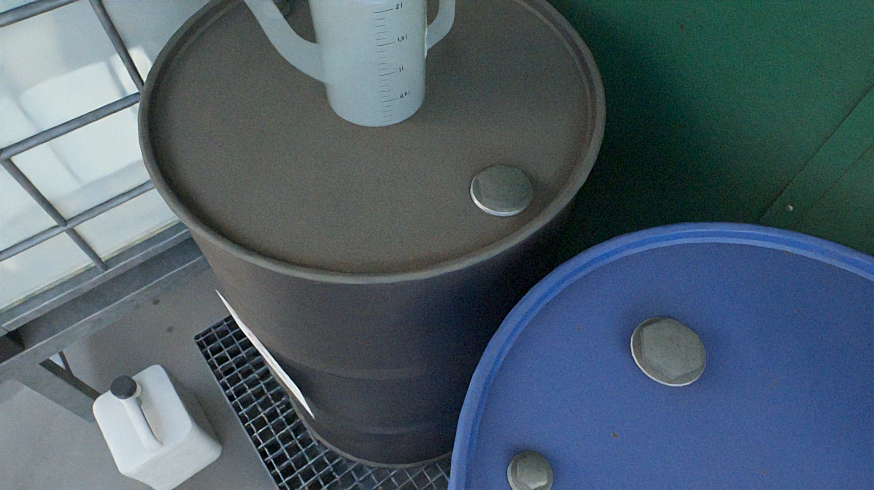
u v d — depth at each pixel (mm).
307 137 717
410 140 717
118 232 1275
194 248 1477
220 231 642
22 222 1117
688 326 587
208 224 646
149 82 741
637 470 512
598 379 556
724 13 774
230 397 1494
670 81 900
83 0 915
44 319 1369
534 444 523
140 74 1054
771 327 587
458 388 966
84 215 1173
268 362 1136
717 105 853
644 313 594
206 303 1916
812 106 742
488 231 646
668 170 998
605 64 991
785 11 710
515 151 709
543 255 750
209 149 705
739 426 534
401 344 748
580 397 546
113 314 1431
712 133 885
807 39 706
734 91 820
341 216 654
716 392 551
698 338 556
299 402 1106
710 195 951
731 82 816
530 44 815
